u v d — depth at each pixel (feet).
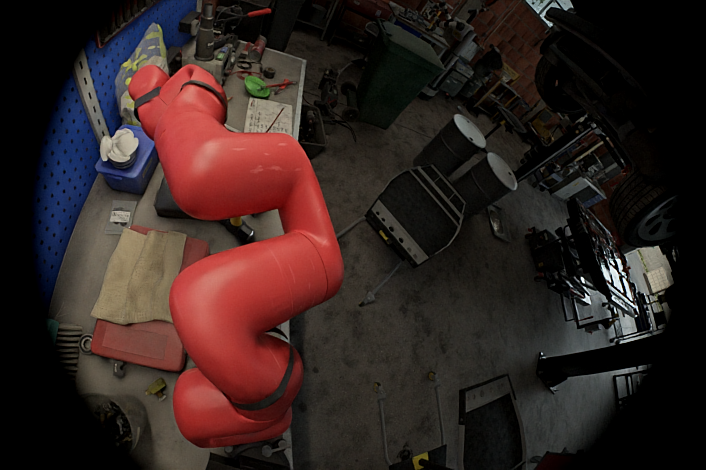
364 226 7.144
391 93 8.230
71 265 1.601
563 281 9.806
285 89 3.943
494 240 9.945
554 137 19.409
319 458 3.976
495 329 7.637
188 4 2.910
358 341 5.516
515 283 9.322
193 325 0.508
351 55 12.168
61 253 1.542
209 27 2.485
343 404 4.705
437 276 7.526
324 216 0.834
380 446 4.540
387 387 5.271
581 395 8.342
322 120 7.590
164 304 1.723
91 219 1.848
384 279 6.334
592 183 15.411
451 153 8.248
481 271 8.622
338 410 4.603
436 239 4.680
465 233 9.189
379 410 4.760
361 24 12.403
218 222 2.481
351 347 5.379
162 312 1.698
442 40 11.829
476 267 8.590
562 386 7.981
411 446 4.781
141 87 1.042
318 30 12.166
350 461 4.158
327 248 0.820
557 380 7.568
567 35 4.296
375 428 4.703
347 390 4.883
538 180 14.860
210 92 0.951
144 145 2.068
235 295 0.586
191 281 0.557
